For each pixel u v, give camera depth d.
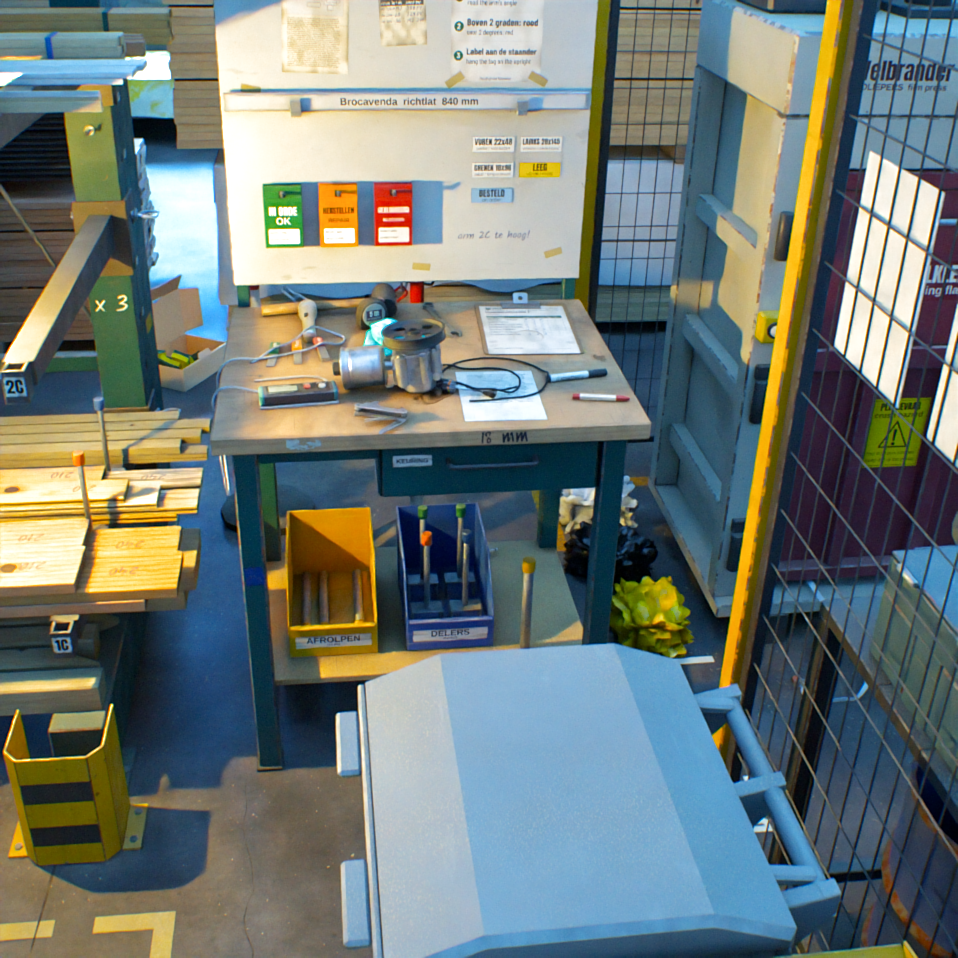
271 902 2.323
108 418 3.145
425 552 2.736
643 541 3.350
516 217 2.782
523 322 2.756
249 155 2.630
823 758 2.734
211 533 3.546
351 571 3.031
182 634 3.096
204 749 2.708
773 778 1.467
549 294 4.910
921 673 1.620
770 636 3.111
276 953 2.215
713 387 3.230
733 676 2.021
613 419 2.313
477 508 2.956
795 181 2.547
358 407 2.293
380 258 2.787
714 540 3.043
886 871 1.911
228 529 3.569
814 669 1.942
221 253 4.625
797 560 3.106
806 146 1.621
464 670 1.565
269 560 3.068
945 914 1.748
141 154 5.250
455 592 2.958
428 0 2.521
